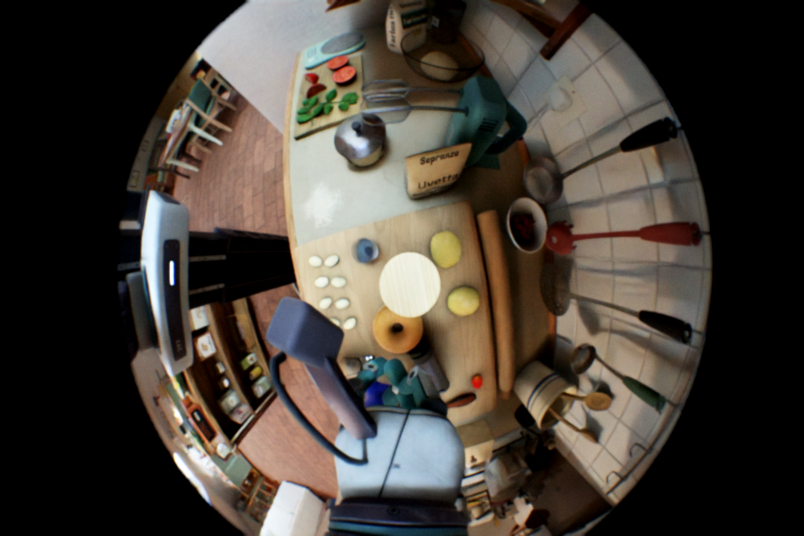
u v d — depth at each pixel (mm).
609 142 125
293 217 347
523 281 386
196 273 231
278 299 1230
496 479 312
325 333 58
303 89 299
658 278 87
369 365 155
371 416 69
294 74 302
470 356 370
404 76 332
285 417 1315
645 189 88
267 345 1250
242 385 911
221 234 331
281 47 221
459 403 354
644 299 117
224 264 343
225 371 728
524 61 192
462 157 242
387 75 329
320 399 1312
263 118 1075
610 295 197
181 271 108
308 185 343
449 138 303
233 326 1031
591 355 216
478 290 360
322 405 1318
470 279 357
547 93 195
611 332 192
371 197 354
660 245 79
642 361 103
